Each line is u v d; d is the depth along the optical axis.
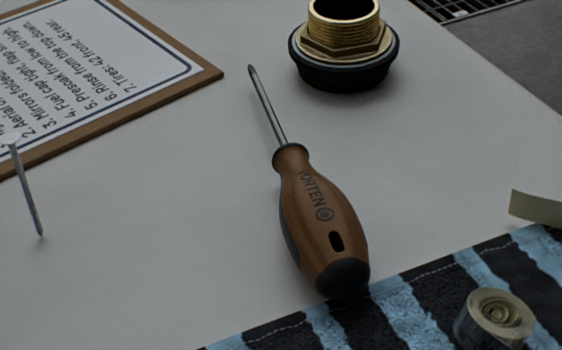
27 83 0.472
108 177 0.406
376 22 0.444
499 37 1.916
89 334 0.327
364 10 0.463
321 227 0.325
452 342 0.310
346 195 0.386
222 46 0.503
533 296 0.327
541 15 1.990
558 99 1.702
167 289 0.344
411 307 0.325
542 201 0.352
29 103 0.455
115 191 0.397
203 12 0.540
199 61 0.483
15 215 0.386
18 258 0.363
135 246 0.365
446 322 0.318
